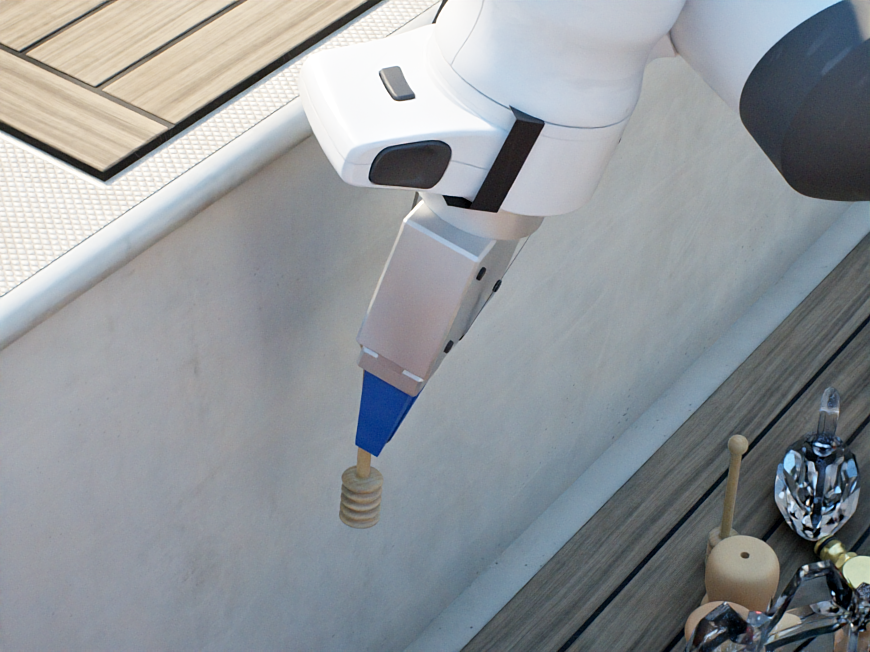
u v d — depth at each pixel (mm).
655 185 1184
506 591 1196
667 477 1265
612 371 1247
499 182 754
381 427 881
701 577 1196
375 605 1104
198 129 818
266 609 1002
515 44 729
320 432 974
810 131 715
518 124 735
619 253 1181
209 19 890
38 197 782
